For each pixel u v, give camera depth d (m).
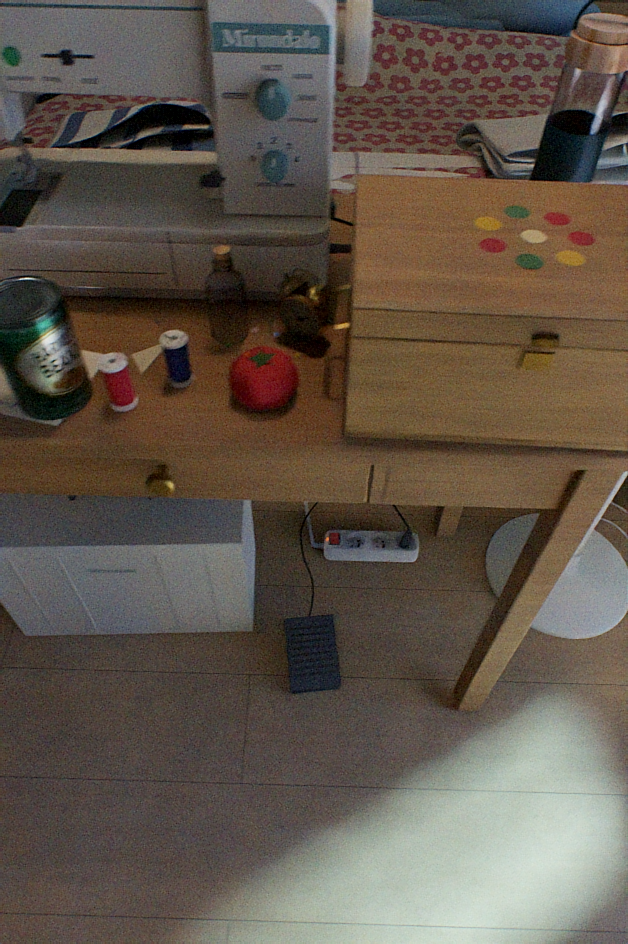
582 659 1.242
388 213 0.561
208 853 1.027
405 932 0.965
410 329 0.499
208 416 0.612
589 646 1.259
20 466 0.671
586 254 0.523
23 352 0.541
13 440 0.592
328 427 0.605
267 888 0.998
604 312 0.476
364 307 0.486
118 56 0.566
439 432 0.585
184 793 1.083
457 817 1.065
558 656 1.245
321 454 0.594
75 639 1.255
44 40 0.557
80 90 0.588
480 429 0.579
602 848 1.039
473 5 1.775
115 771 1.103
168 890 0.995
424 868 1.018
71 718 1.159
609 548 1.381
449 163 1.115
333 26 0.537
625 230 0.548
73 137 1.070
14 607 1.168
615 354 0.506
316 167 0.624
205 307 0.720
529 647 1.256
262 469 0.665
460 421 0.573
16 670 1.214
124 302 0.724
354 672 1.220
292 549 1.393
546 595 0.837
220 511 1.066
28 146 1.307
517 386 0.537
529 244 0.532
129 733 1.144
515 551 1.363
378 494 0.696
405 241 0.532
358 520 1.444
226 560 1.064
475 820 1.062
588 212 0.566
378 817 1.063
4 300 0.544
